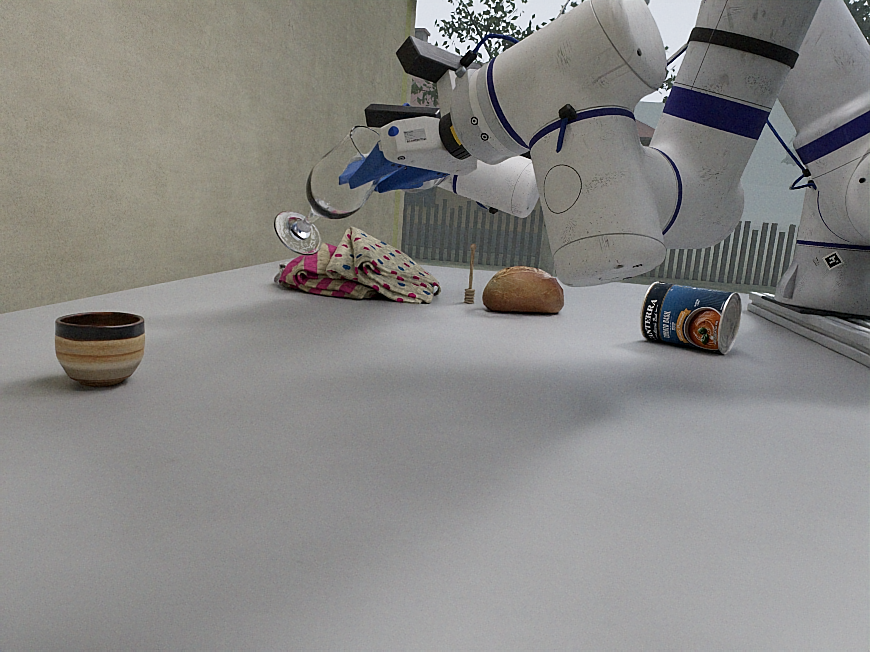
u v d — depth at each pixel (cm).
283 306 101.6
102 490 37.2
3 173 96.6
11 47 95.8
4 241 98.1
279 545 32.8
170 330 79.2
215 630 26.2
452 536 35.0
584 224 55.4
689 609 29.9
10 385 54.3
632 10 55.0
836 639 28.5
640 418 58.1
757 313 132.1
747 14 57.8
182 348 70.9
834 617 30.1
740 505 41.5
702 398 66.2
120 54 120.9
